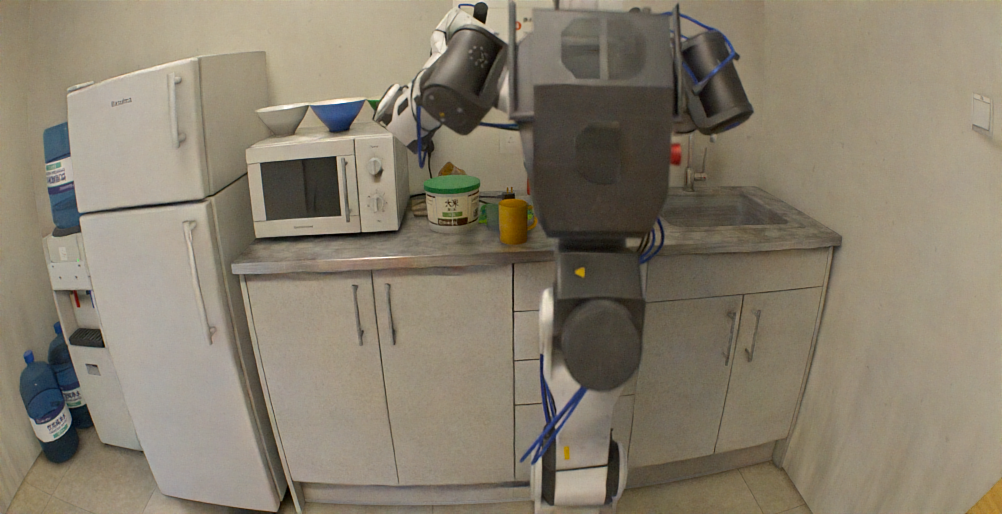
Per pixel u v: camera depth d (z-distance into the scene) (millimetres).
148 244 1319
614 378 713
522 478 1697
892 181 1208
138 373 1443
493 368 1559
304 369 1521
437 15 1790
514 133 1930
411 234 1556
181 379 1458
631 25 689
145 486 1676
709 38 818
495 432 1630
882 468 1195
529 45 814
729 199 1940
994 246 778
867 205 1342
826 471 1509
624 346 708
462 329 1513
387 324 1493
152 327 1398
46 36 1585
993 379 751
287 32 1759
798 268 1540
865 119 1312
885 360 1245
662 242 952
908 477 1057
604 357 712
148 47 1702
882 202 1264
